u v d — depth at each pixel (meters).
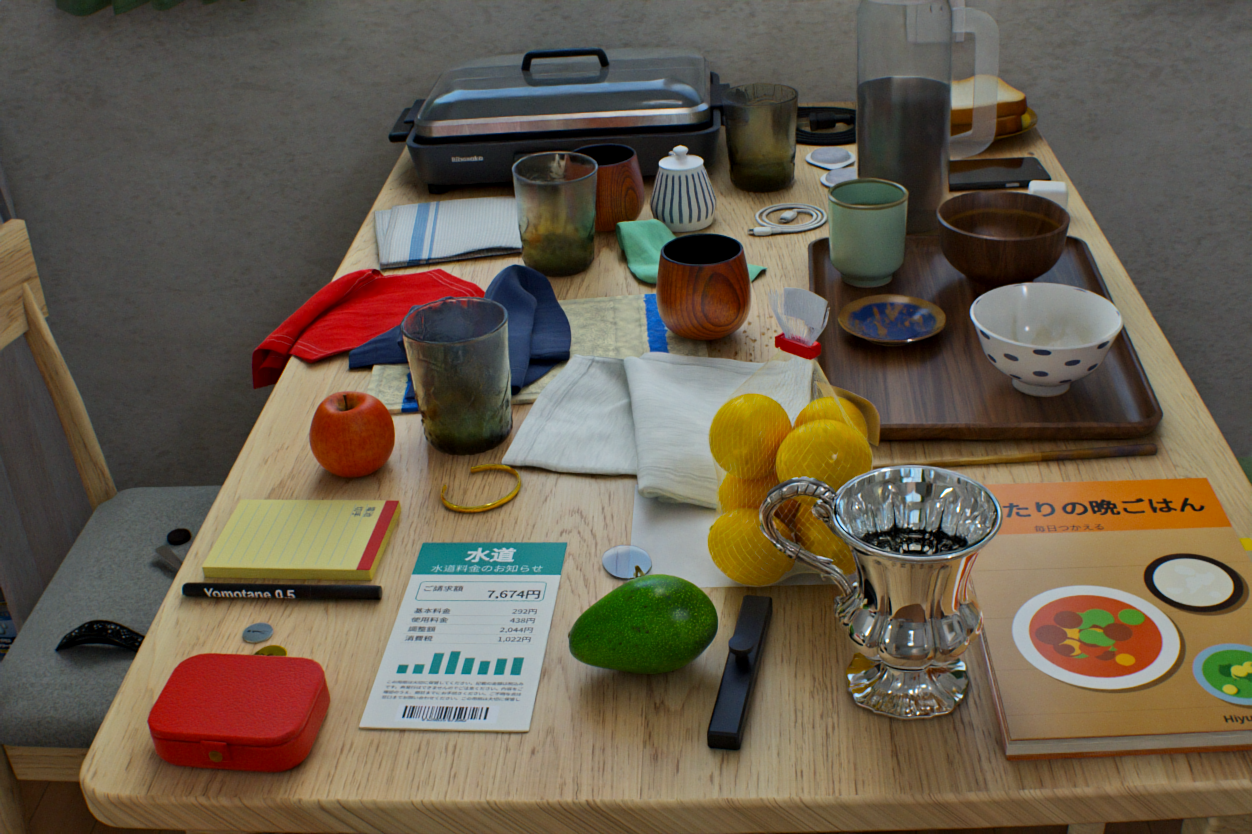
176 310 2.001
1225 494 0.987
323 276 1.962
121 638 1.325
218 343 2.024
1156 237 1.864
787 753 0.800
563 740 0.822
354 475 1.074
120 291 1.990
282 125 1.855
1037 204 1.292
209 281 1.975
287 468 1.104
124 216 1.931
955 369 1.158
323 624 0.930
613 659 0.844
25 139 1.879
